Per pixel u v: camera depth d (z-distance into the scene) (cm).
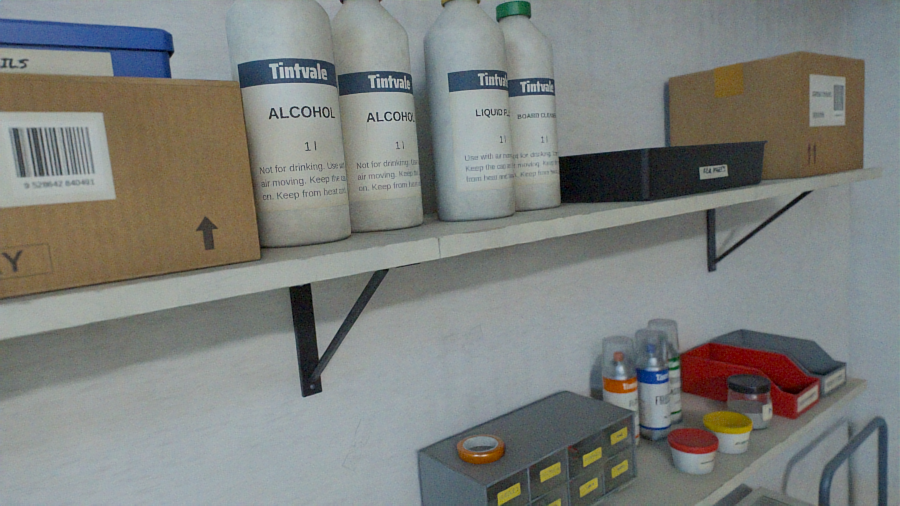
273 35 46.2
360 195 56.5
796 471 155.4
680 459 86.3
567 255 96.6
